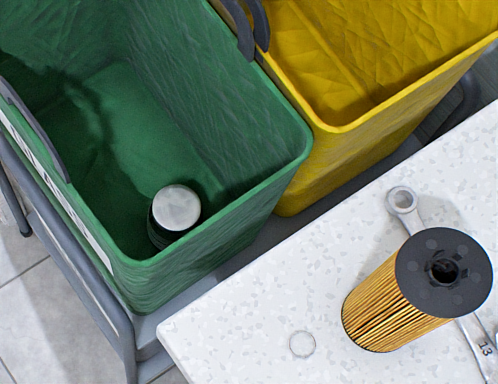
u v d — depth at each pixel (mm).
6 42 935
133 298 931
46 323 1522
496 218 624
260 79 802
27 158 978
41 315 1526
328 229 623
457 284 465
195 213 975
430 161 636
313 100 1113
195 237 780
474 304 471
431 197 628
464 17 868
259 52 807
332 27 1095
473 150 637
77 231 987
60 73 1064
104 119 1109
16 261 1552
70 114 1112
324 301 609
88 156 1096
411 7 933
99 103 1115
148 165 1092
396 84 1037
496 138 640
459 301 471
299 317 606
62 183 803
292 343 602
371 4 994
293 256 618
